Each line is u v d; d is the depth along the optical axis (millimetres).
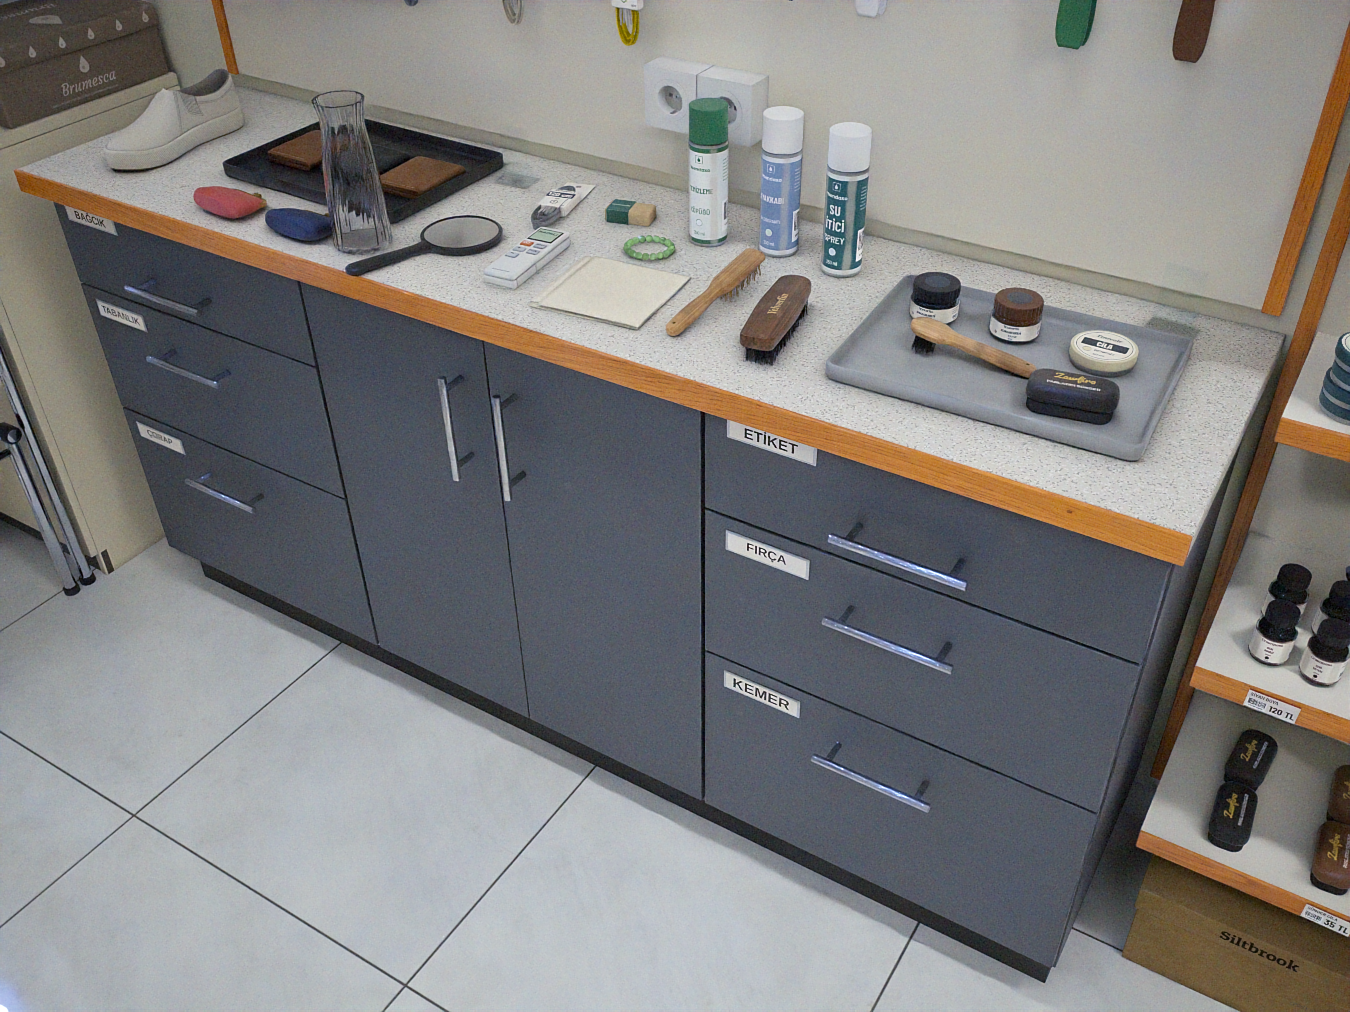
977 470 1287
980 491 1296
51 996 1811
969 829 1642
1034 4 1445
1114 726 1417
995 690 1485
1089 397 1328
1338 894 1545
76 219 2012
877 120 1626
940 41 1526
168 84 2332
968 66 1524
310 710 2259
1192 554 1465
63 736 2215
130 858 2003
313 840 2027
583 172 1931
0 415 2395
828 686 1641
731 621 1676
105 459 2475
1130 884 1941
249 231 1774
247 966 1846
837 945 1862
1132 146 1470
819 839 1829
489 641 2023
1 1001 1806
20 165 2136
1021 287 1609
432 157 1978
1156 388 1402
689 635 1740
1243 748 1694
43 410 2323
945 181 1620
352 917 1911
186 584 2544
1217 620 1512
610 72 1809
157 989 1818
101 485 2486
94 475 2464
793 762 1766
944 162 1607
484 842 2020
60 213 2032
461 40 1925
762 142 1613
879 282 1625
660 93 1731
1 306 2186
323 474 2024
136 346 2126
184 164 1977
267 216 1751
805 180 1731
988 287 1610
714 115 1604
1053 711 1454
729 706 1776
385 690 2297
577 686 1956
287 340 1880
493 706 2223
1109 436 1327
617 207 1775
